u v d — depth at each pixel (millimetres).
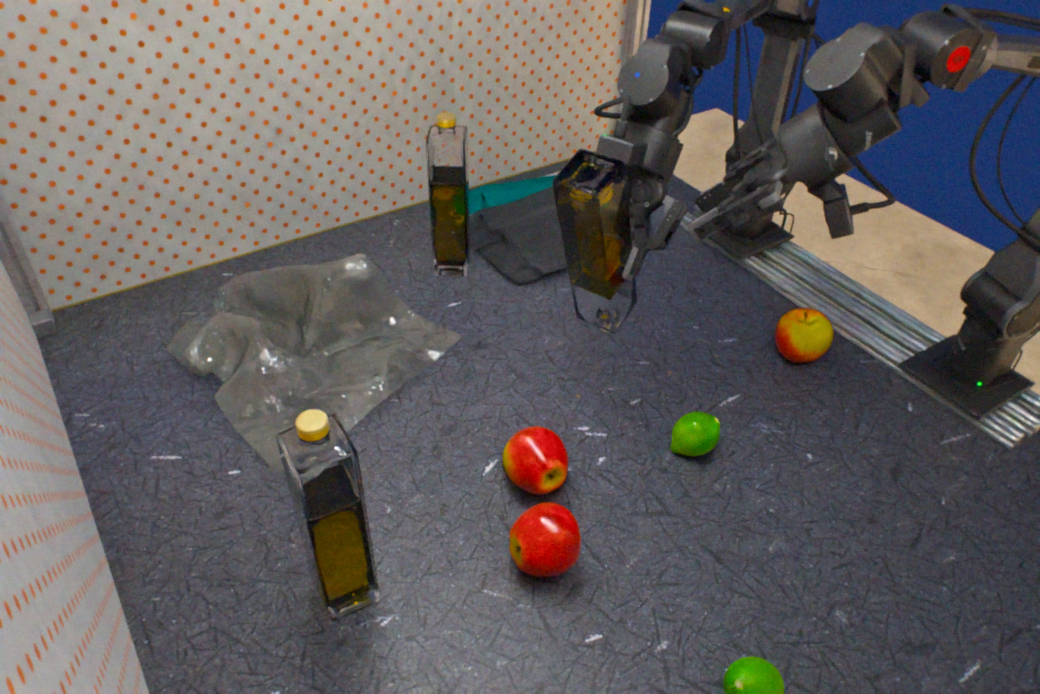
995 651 843
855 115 761
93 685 510
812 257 1358
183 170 1229
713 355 1193
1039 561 929
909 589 897
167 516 953
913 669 826
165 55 1125
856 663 830
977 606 883
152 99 1148
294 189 1348
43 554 522
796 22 1133
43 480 659
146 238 1257
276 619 854
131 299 1267
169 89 1153
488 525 952
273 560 910
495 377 1147
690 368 1170
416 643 837
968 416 1095
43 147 1106
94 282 1250
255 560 909
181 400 1099
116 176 1180
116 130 1145
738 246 1367
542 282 1323
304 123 1293
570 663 824
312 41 1226
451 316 1250
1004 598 891
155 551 915
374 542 931
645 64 881
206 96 1186
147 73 1125
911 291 2823
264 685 800
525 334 1221
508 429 1070
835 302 1281
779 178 816
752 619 866
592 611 869
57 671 424
